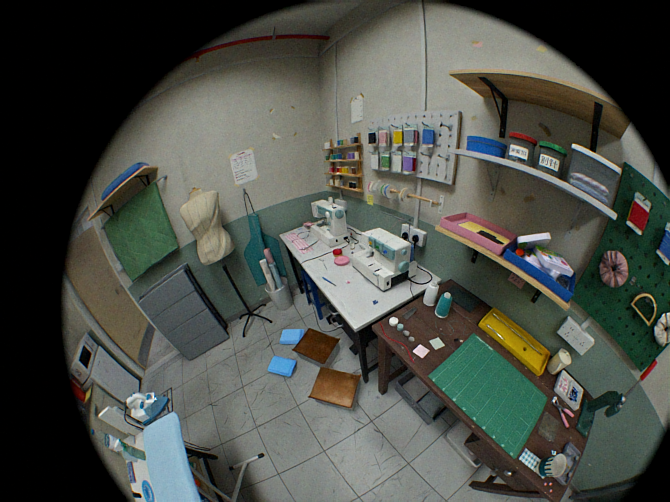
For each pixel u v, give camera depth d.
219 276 1.464
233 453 0.886
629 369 0.251
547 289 0.405
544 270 0.435
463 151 0.419
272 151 1.110
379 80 0.552
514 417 0.476
